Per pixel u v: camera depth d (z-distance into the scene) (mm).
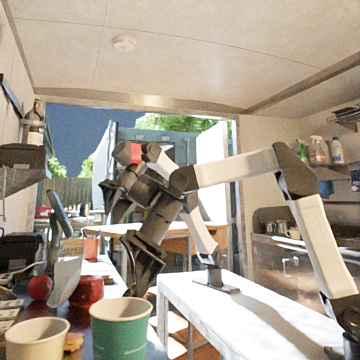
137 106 2377
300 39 1581
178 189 644
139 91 2399
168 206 656
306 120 2748
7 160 1223
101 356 383
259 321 806
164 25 1483
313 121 2666
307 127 2730
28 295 818
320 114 2595
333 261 586
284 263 1977
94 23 1437
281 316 841
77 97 2245
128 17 1405
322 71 1874
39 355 363
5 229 1538
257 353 639
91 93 2286
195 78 2134
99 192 6364
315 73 1927
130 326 387
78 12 1342
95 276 785
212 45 1680
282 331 746
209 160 3094
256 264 2324
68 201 9054
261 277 2253
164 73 2057
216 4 1327
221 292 1056
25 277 1005
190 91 2386
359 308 553
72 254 3287
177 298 1050
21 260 1160
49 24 1414
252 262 2377
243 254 2366
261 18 1424
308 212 610
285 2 1306
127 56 1797
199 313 867
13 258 1156
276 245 2136
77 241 3337
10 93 1317
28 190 1999
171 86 2292
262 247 2267
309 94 2171
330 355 617
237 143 2585
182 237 2143
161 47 1701
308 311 879
